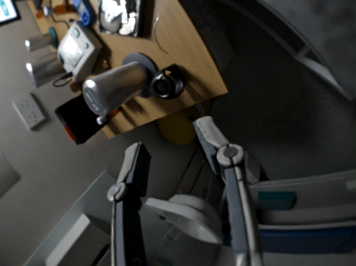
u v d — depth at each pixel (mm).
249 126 1091
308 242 580
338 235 419
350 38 134
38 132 441
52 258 309
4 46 306
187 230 855
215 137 67
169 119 821
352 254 453
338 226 462
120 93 270
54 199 437
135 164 75
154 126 986
